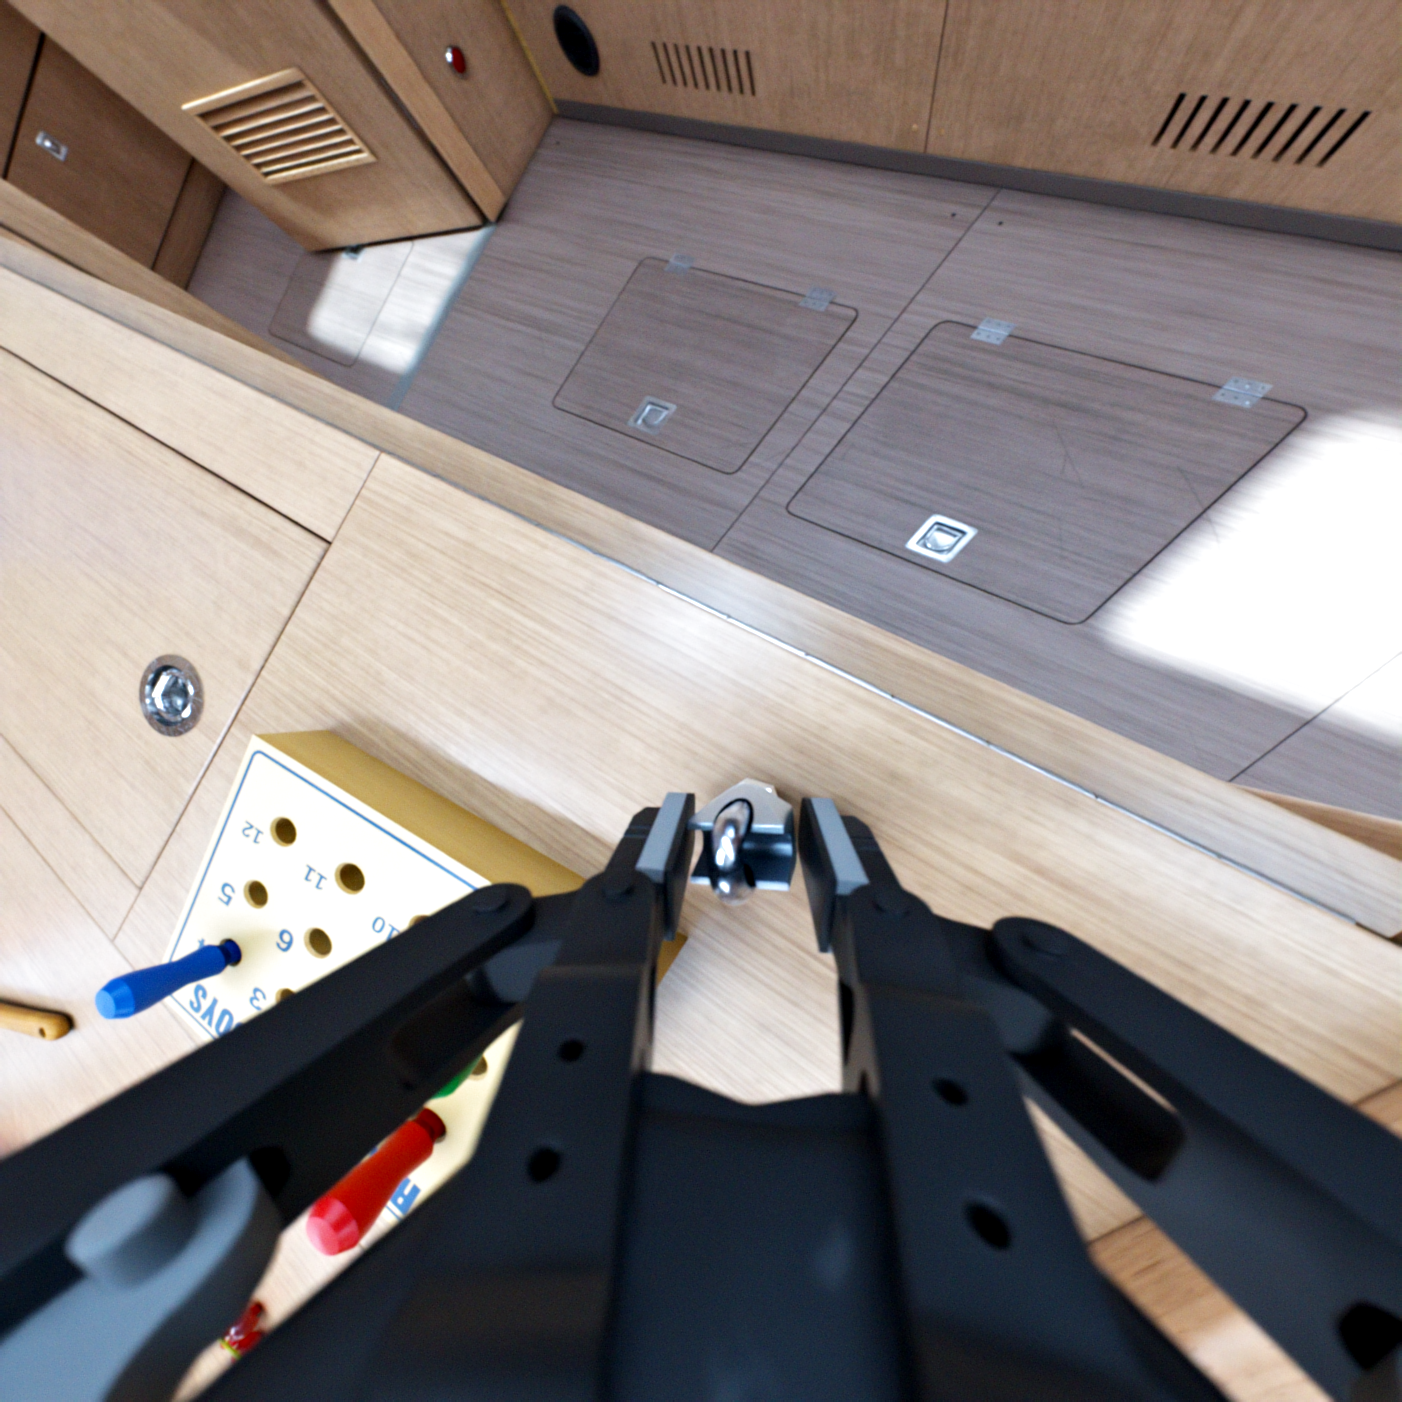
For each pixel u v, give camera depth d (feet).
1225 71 1.663
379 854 0.464
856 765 0.389
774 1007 0.418
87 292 0.891
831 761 0.395
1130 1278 0.318
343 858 0.481
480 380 3.375
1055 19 1.733
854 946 0.198
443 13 2.492
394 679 0.556
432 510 0.528
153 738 0.727
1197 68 1.686
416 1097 0.187
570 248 3.101
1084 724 0.402
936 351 2.423
